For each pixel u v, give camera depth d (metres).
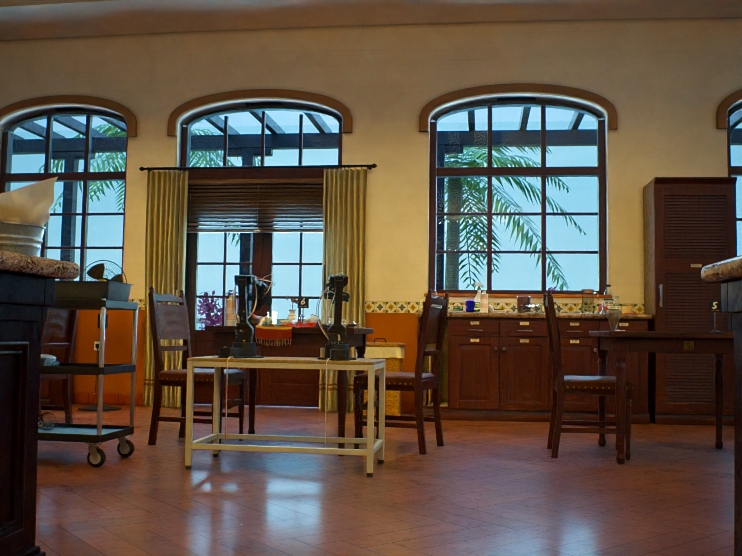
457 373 7.022
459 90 7.648
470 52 7.708
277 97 7.857
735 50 7.415
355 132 7.788
